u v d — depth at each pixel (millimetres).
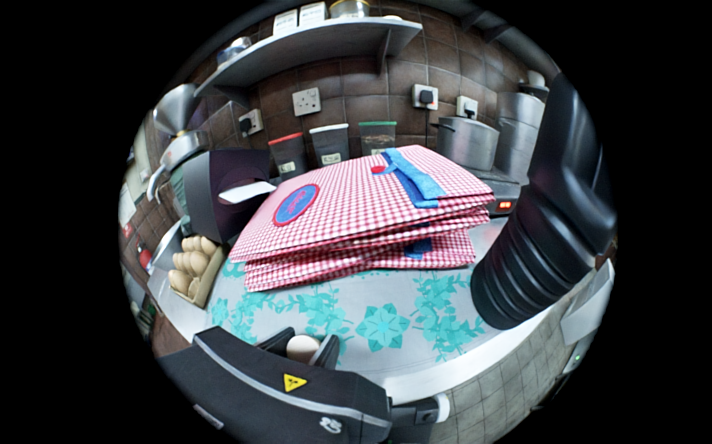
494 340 82
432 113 396
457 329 105
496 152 348
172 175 120
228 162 134
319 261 144
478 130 216
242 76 136
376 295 146
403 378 78
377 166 188
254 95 255
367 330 117
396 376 80
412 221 115
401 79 308
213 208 125
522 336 68
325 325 121
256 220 172
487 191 105
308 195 180
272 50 95
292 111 348
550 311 422
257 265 134
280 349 69
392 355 97
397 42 151
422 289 146
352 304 139
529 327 71
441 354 89
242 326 105
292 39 84
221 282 147
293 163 374
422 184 127
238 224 185
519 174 282
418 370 82
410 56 234
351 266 168
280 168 374
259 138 381
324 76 281
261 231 144
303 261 146
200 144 175
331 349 75
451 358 84
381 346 104
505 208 207
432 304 131
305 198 175
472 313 113
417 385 71
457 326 107
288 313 128
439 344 98
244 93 220
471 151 258
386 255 160
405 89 335
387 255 160
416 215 112
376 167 187
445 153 315
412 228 123
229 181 147
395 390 70
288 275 134
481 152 247
